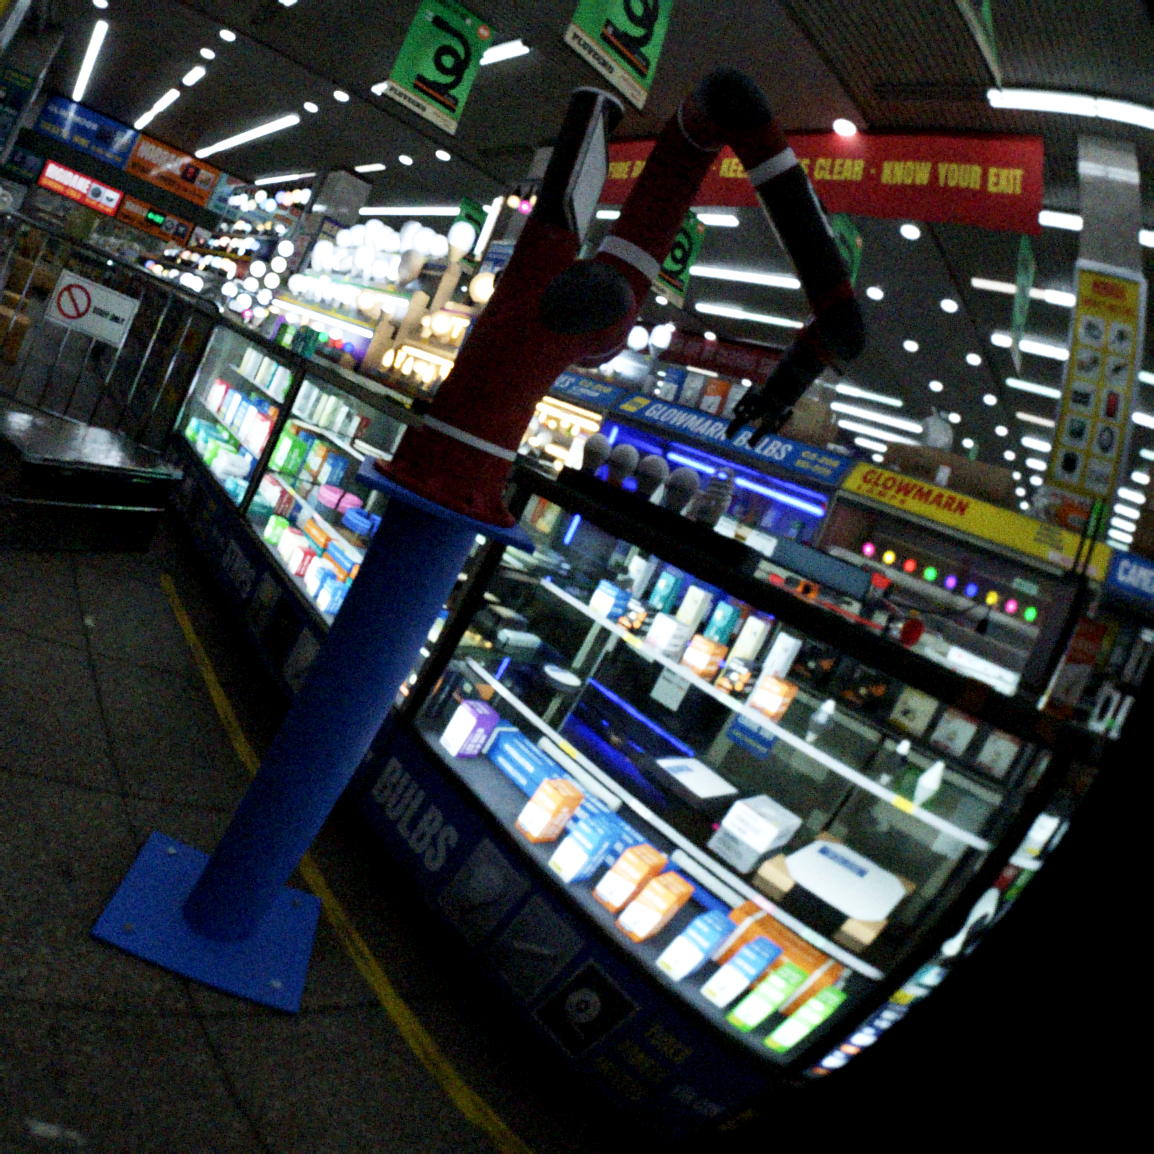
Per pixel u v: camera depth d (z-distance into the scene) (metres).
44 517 2.303
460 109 6.539
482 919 1.001
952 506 1.648
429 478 0.920
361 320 2.946
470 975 0.962
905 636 0.671
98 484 2.468
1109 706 0.251
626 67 4.197
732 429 1.156
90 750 1.383
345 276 3.468
